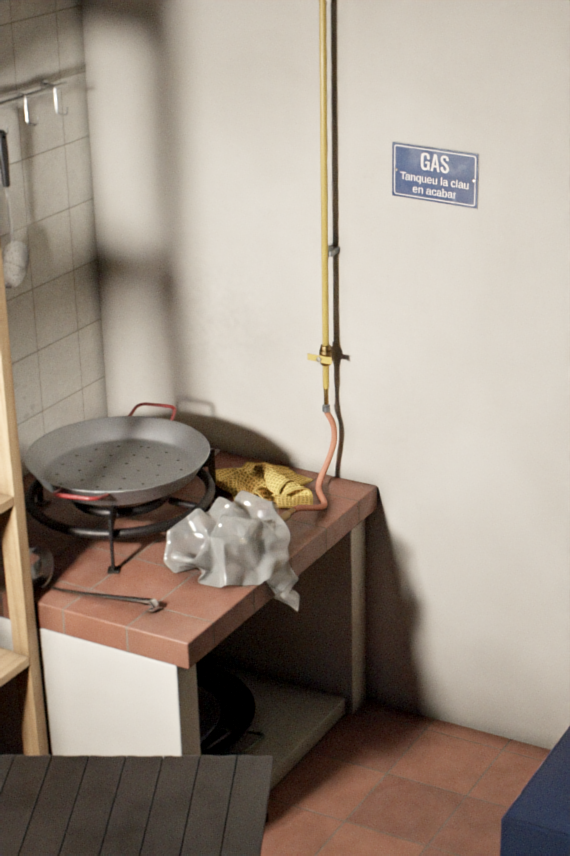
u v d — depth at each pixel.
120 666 3.401
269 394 4.005
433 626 4.067
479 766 3.993
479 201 3.613
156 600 3.408
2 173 3.587
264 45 3.675
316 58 3.638
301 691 4.171
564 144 3.492
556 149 3.503
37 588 3.478
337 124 3.677
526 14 3.422
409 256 3.726
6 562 3.355
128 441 3.839
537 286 3.633
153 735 3.436
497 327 3.707
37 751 3.520
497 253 3.641
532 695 4.029
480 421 3.809
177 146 3.854
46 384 3.963
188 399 4.103
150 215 3.951
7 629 3.488
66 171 3.881
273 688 4.178
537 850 1.039
